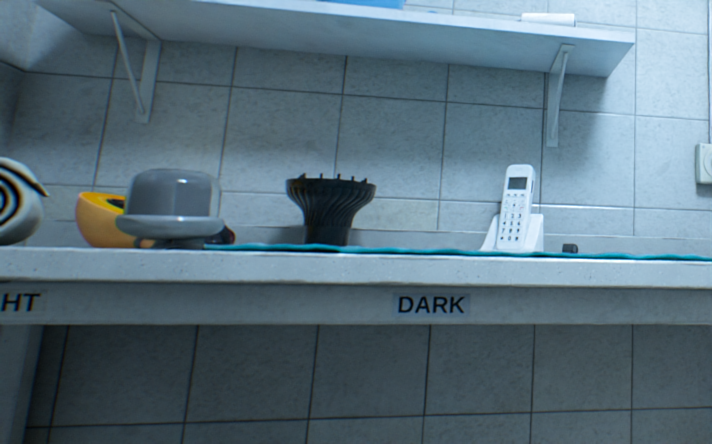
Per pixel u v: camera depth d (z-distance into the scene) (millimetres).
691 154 1462
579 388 1312
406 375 1246
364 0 1174
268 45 1280
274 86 1291
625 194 1410
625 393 1331
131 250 665
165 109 1239
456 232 1301
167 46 1261
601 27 1471
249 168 1253
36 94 1196
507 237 1230
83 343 1140
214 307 705
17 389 1050
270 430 1178
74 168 1187
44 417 1107
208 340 1183
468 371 1272
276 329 1211
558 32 1203
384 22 1151
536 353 1307
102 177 1194
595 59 1331
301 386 1202
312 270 698
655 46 1492
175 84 1251
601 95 1441
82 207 1009
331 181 1102
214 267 677
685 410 1351
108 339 1149
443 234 1294
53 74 1208
